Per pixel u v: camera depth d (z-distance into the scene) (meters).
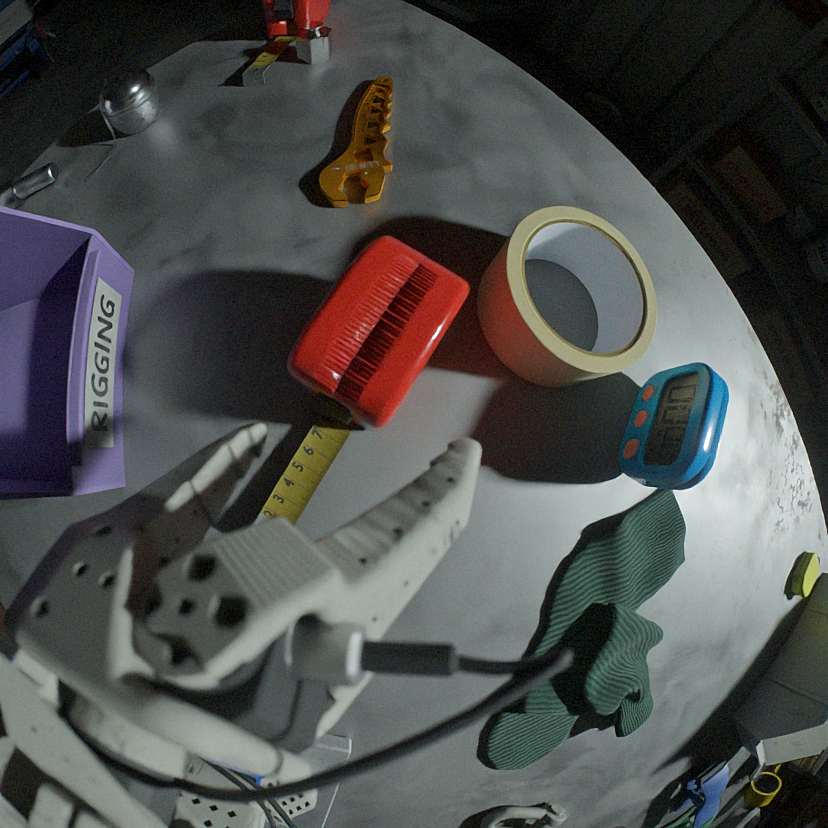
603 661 0.181
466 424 0.208
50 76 0.928
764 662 0.232
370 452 0.199
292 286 0.202
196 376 0.189
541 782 0.188
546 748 0.188
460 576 0.198
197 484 0.086
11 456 0.156
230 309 0.195
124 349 0.182
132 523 0.066
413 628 0.192
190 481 0.085
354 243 0.209
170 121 0.200
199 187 0.199
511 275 0.166
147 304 0.187
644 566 0.211
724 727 0.218
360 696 0.182
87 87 0.974
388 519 0.073
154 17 1.070
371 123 0.221
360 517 0.073
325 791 0.155
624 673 0.185
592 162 0.246
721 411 0.157
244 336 0.195
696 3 0.544
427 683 0.189
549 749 0.189
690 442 0.157
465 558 0.200
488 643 0.196
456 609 0.196
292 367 0.129
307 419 0.196
